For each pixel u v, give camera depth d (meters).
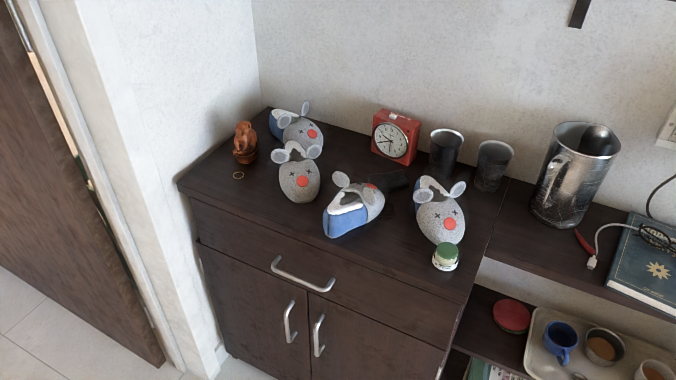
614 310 1.031
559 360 0.982
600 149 0.802
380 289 0.823
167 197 0.952
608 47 0.730
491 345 1.037
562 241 0.816
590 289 0.754
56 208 1.003
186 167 0.977
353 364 1.037
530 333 1.040
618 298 0.738
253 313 1.121
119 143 0.785
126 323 1.255
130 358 1.406
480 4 0.783
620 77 0.747
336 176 0.825
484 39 0.814
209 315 1.259
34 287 1.582
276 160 0.884
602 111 0.792
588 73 0.767
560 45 0.762
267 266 0.958
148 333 1.272
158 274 1.043
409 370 0.940
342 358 1.044
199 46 0.898
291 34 0.999
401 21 0.866
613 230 0.838
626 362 1.005
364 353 0.984
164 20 0.799
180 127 0.921
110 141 0.796
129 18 0.733
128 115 0.766
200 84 0.935
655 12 0.674
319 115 1.099
